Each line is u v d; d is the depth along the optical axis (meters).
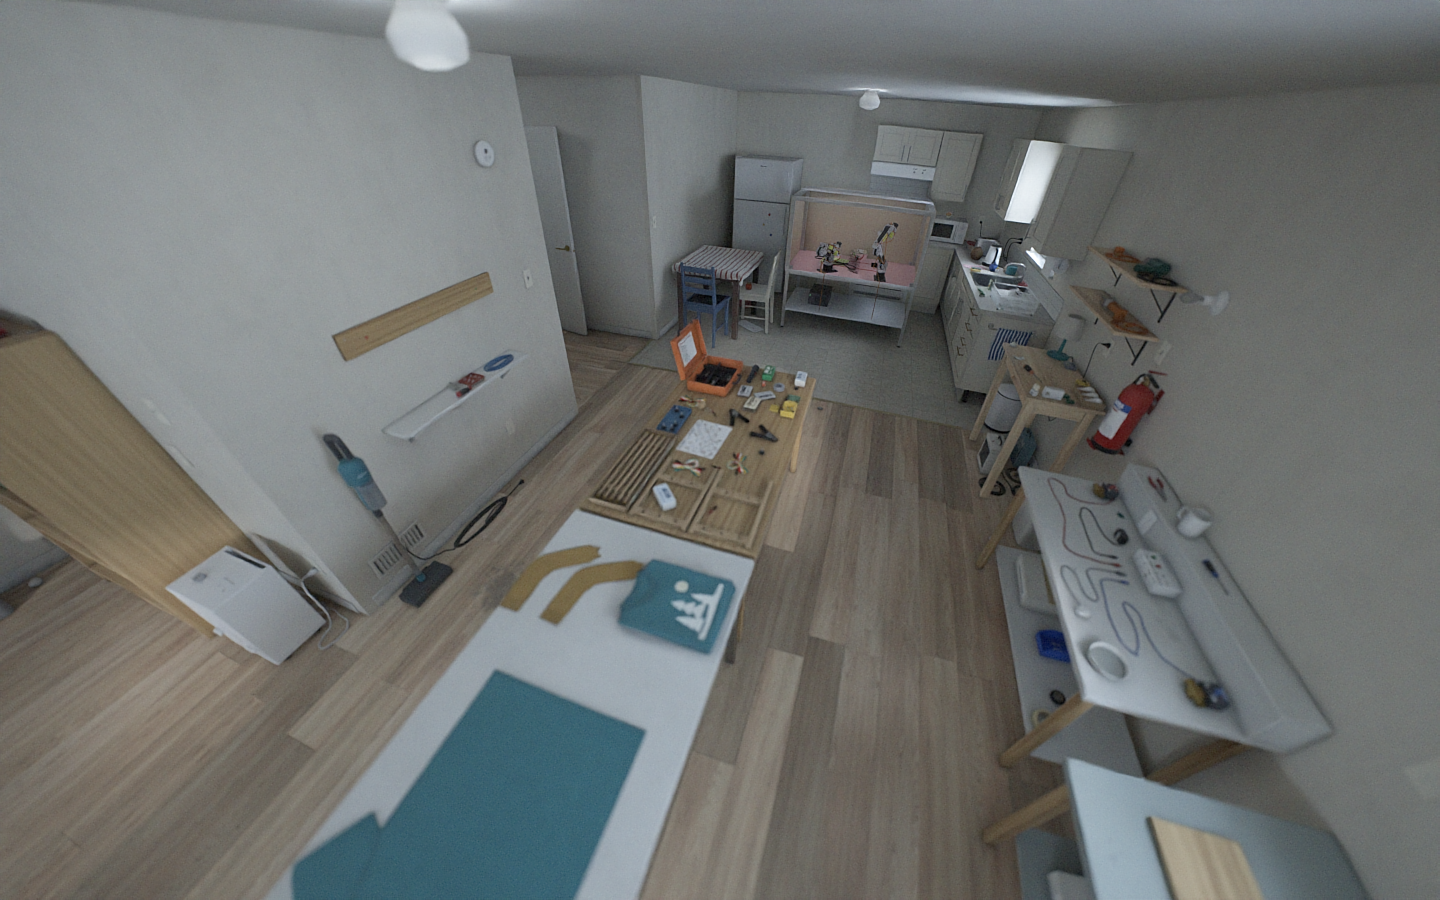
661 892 1.464
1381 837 0.977
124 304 1.210
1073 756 1.669
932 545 2.781
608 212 4.265
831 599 2.451
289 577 2.284
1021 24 1.068
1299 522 1.341
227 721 1.779
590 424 3.652
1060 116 4.231
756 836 1.603
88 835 1.447
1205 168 2.082
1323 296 1.402
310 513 1.847
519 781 1.099
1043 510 1.986
